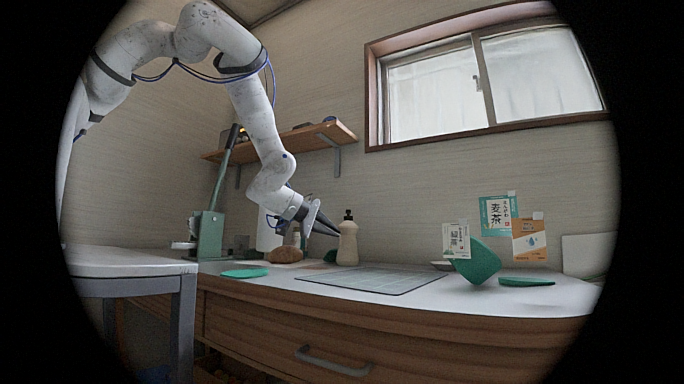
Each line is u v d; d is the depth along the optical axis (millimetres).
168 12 1139
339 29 1208
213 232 753
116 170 936
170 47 480
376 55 1144
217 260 734
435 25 946
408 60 1115
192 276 367
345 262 725
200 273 491
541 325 213
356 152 1014
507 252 687
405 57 1126
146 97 1058
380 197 923
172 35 484
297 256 711
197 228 731
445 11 935
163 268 328
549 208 652
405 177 890
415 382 289
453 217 784
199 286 485
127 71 414
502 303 284
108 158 909
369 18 1126
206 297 528
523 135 722
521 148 719
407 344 305
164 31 454
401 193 886
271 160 578
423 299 323
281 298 376
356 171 996
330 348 356
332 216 1010
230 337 462
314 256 1015
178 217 1166
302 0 1418
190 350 345
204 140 1326
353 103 1071
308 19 1350
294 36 1378
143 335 944
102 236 866
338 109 1106
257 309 441
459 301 306
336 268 666
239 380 930
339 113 1098
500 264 399
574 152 640
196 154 1279
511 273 552
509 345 224
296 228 924
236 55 480
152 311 644
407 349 304
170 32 479
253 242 1206
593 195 594
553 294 305
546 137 687
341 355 346
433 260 788
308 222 643
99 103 436
